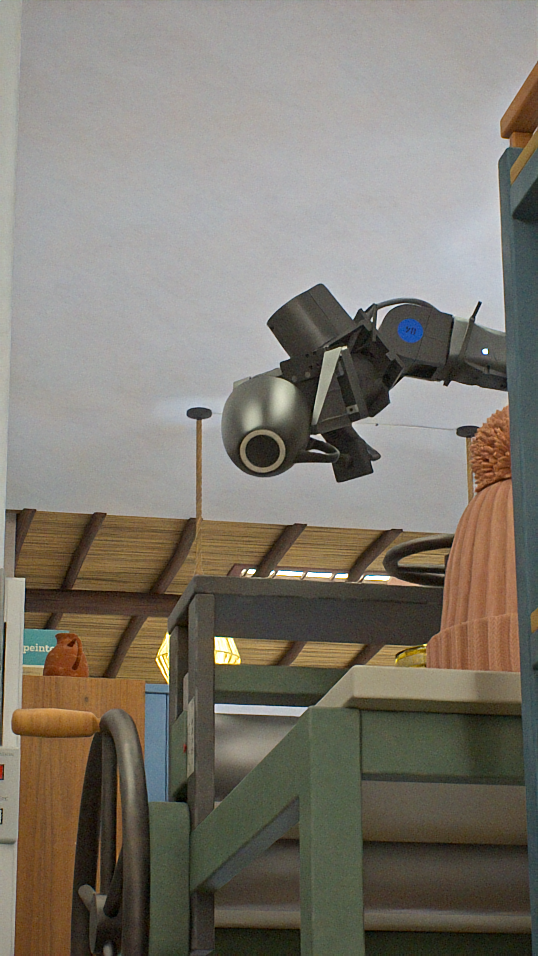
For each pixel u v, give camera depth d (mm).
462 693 1696
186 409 9631
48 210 7790
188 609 2333
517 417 1607
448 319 2293
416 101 7076
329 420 2123
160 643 13471
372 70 6888
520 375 1615
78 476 10446
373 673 1687
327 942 1645
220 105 7089
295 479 10512
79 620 12966
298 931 2863
